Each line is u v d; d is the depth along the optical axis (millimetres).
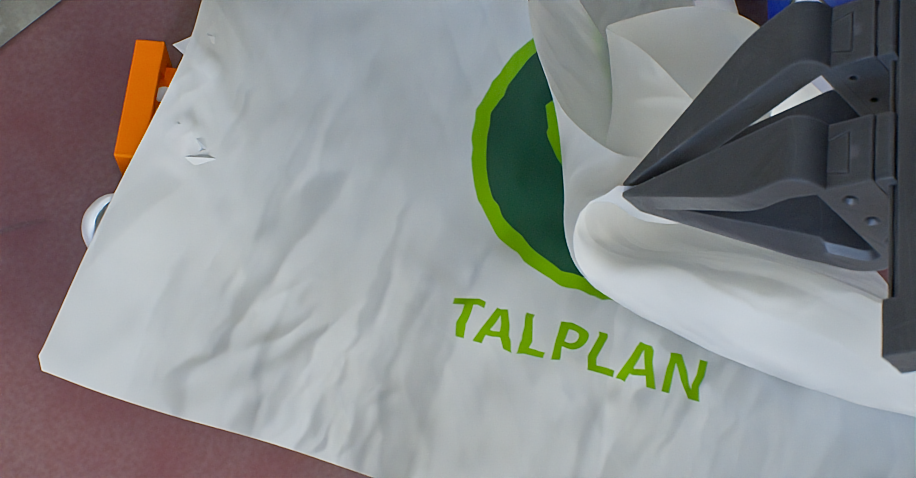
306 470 583
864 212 420
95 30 658
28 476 583
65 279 614
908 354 381
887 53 421
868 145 411
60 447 587
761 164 424
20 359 601
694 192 447
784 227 451
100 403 594
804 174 412
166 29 659
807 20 432
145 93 612
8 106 644
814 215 448
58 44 656
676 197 454
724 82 452
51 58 653
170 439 588
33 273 615
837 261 449
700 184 446
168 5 663
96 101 645
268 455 586
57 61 652
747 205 431
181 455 586
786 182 414
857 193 412
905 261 391
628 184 481
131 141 604
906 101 411
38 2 1406
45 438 588
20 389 596
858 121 416
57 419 591
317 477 582
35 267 616
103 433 589
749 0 665
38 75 650
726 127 454
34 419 591
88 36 657
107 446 587
